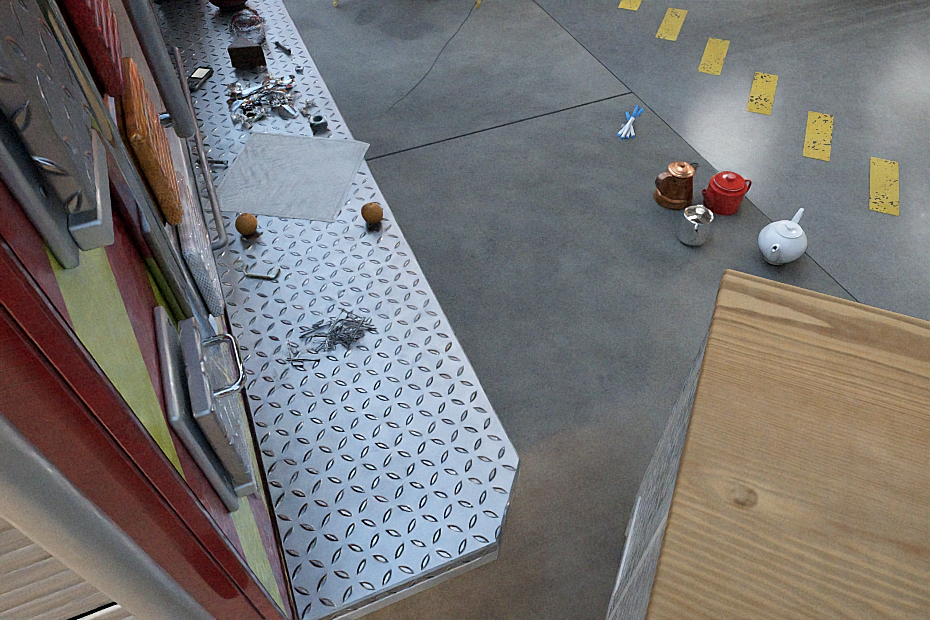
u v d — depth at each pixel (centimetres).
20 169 38.9
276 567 96.4
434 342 132.8
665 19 336.0
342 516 109.4
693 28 329.8
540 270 222.2
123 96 69.1
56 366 42.9
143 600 52.9
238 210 159.9
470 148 267.3
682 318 207.6
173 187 73.1
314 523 108.7
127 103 68.0
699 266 222.2
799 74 300.2
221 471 71.3
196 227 82.7
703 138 269.7
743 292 94.3
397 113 284.6
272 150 175.4
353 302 140.1
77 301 45.3
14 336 39.9
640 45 319.6
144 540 61.6
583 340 202.5
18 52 36.5
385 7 349.5
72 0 54.2
